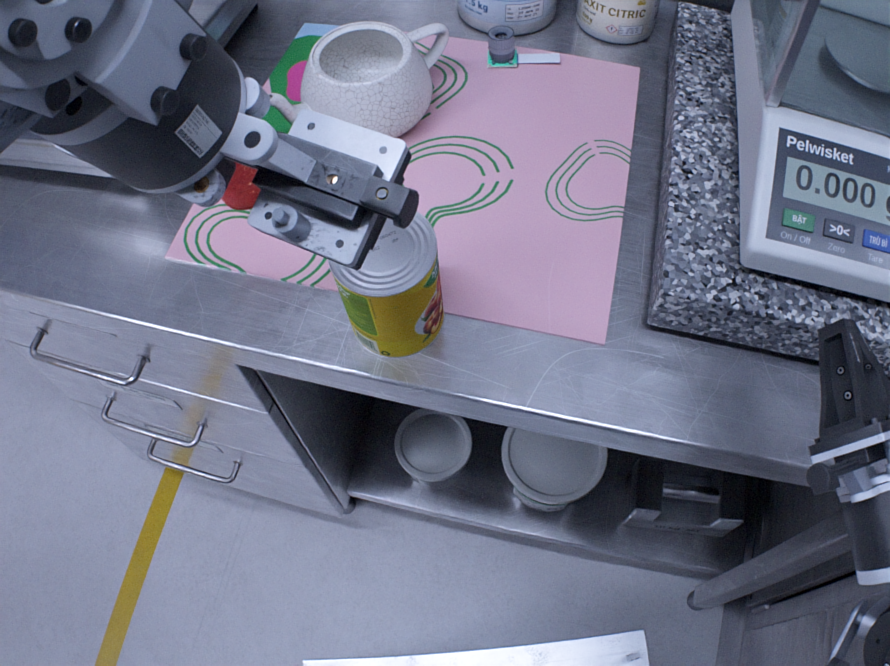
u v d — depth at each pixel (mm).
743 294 485
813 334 481
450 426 1144
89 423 1479
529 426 534
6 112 146
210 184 212
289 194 218
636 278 567
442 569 1317
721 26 649
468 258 576
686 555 1122
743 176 505
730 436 496
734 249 505
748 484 1179
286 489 1121
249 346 543
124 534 1351
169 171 196
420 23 746
